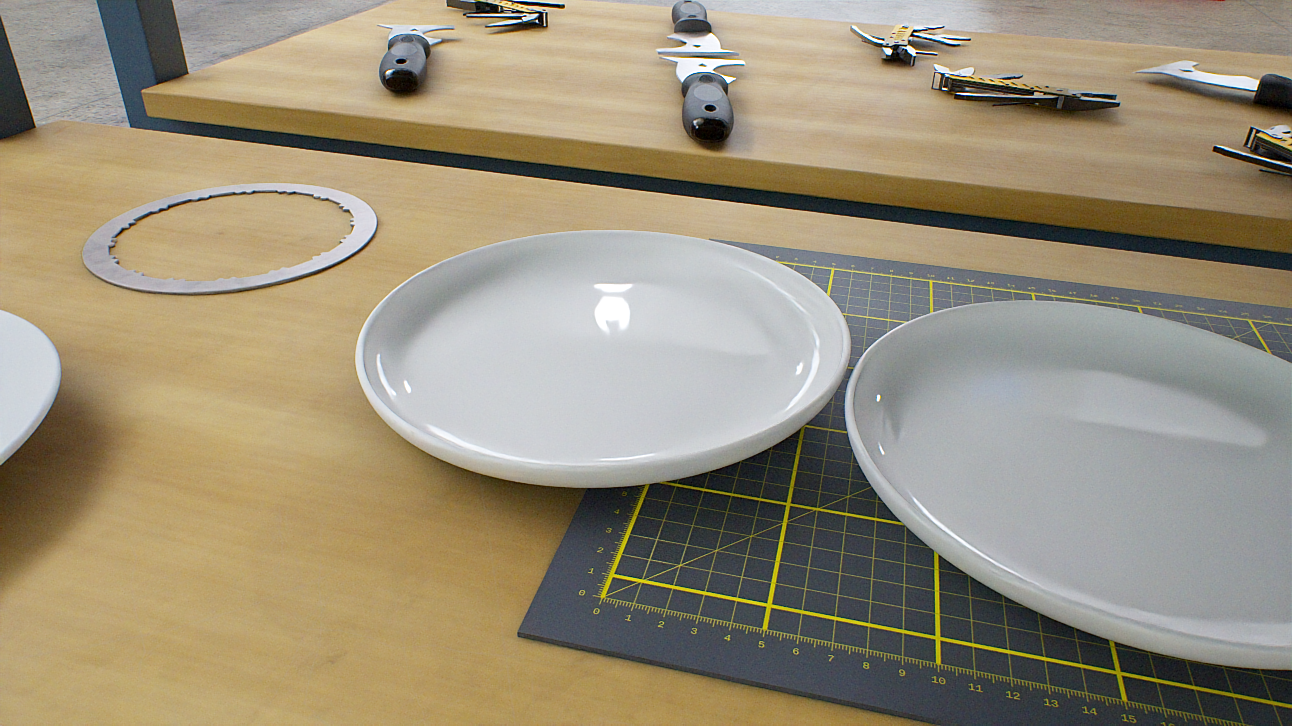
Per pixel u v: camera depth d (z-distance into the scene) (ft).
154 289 1.499
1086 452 1.132
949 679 0.870
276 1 7.251
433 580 0.972
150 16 2.478
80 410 1.217
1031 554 0.975
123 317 1.431
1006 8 7.761
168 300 1.481
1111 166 2.150
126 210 1.787
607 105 2.469
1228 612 0.911
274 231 1.720
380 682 0.859
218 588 0.955
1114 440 1.155
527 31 3.207
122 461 1.129
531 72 2.740
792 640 0.905
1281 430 1.180
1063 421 1.187
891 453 1.112
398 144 2.355
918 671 0.877
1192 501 1.056
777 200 2.231
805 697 0.857
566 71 2.760
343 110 2.373
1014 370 1.291
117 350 1.348
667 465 1.006
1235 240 1.941
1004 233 2.126
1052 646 0.907
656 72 2.776
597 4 3.649
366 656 0.885
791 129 2.330
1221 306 1.539
